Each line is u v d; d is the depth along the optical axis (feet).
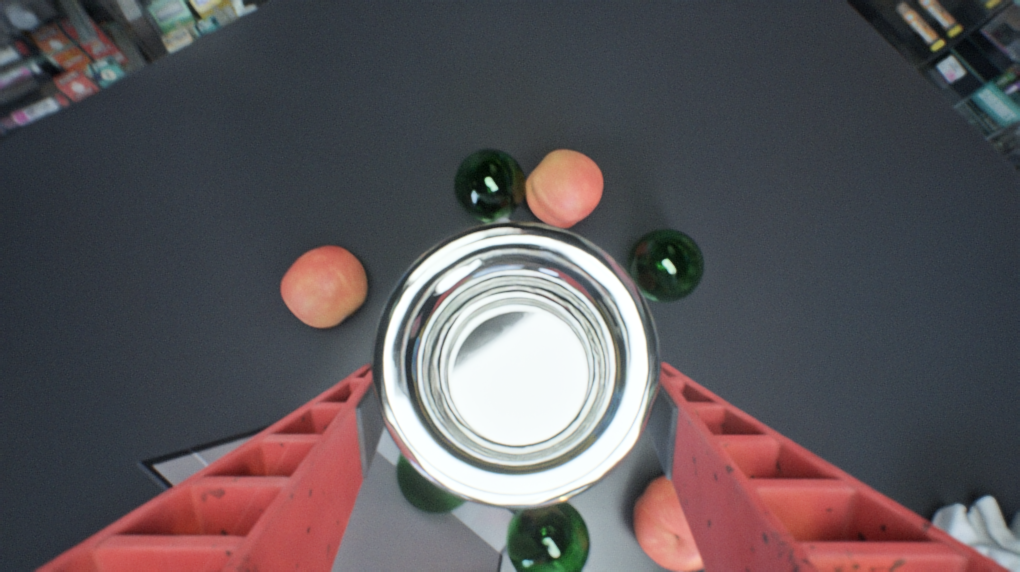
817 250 2.034
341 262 1.719
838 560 0.196
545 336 0.427
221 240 1.980
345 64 2.184
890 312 1.980
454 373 0.424
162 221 1.992
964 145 2.167
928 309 1.987
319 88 2.153
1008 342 1.963
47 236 1.966
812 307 1.977
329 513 0.285
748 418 0.303
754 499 0.227
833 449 1.849
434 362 0.395
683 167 2.108
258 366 1.868
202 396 1.837
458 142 2.109
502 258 0.396
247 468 0.280
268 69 2.168
